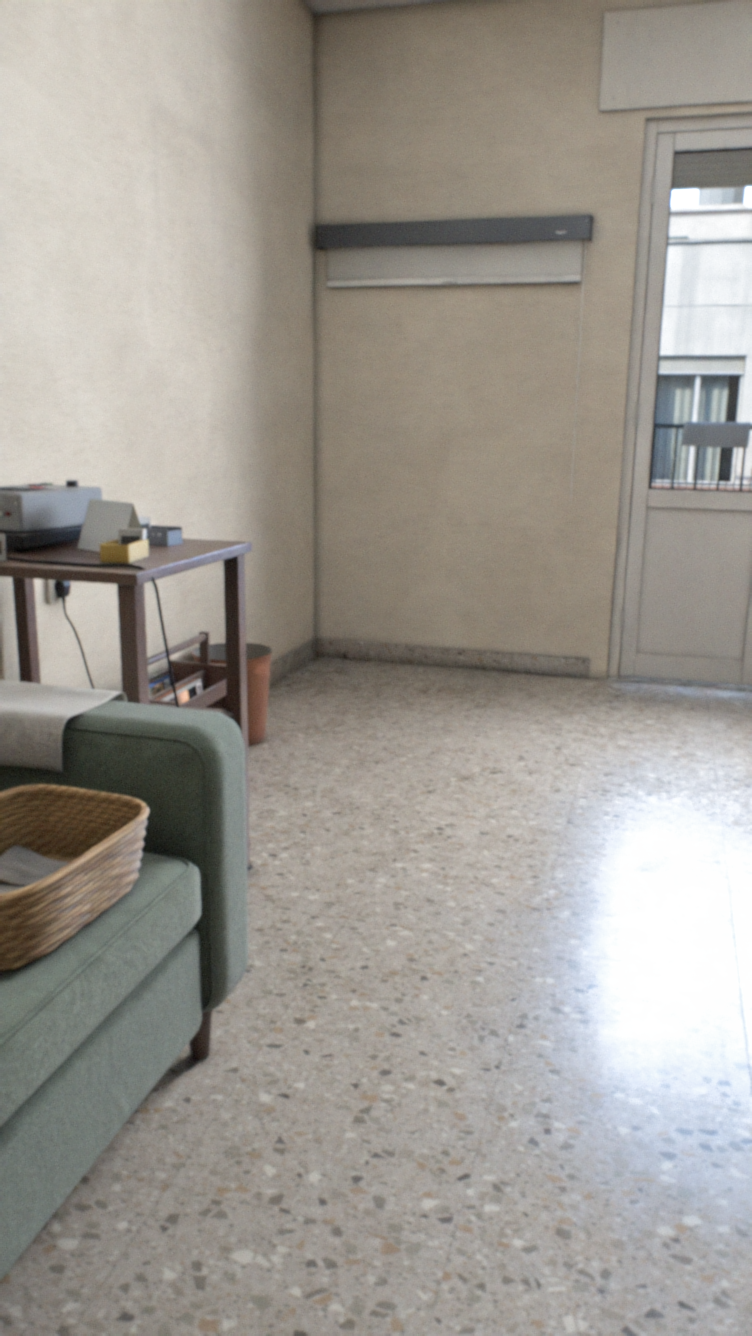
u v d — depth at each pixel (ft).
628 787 9.646
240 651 7.245
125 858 4.183
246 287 11.539
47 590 8.247
